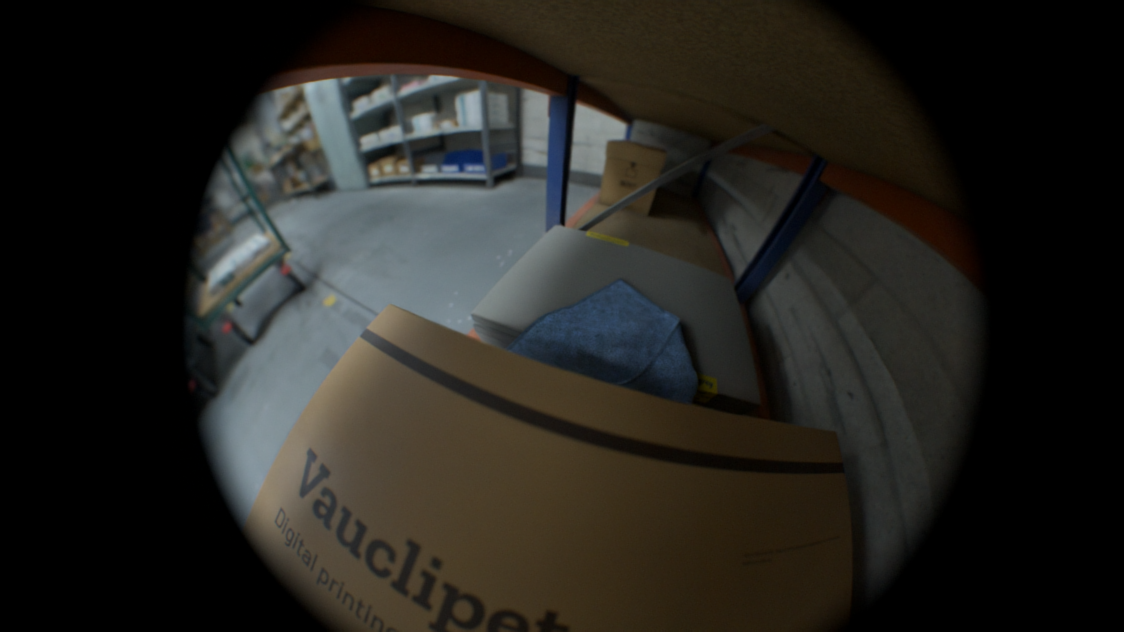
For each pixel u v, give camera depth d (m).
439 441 0.093
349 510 0.053
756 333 0.470
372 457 0.076
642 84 0.268
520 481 0.089
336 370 0.100
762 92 0.120
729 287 0.409
